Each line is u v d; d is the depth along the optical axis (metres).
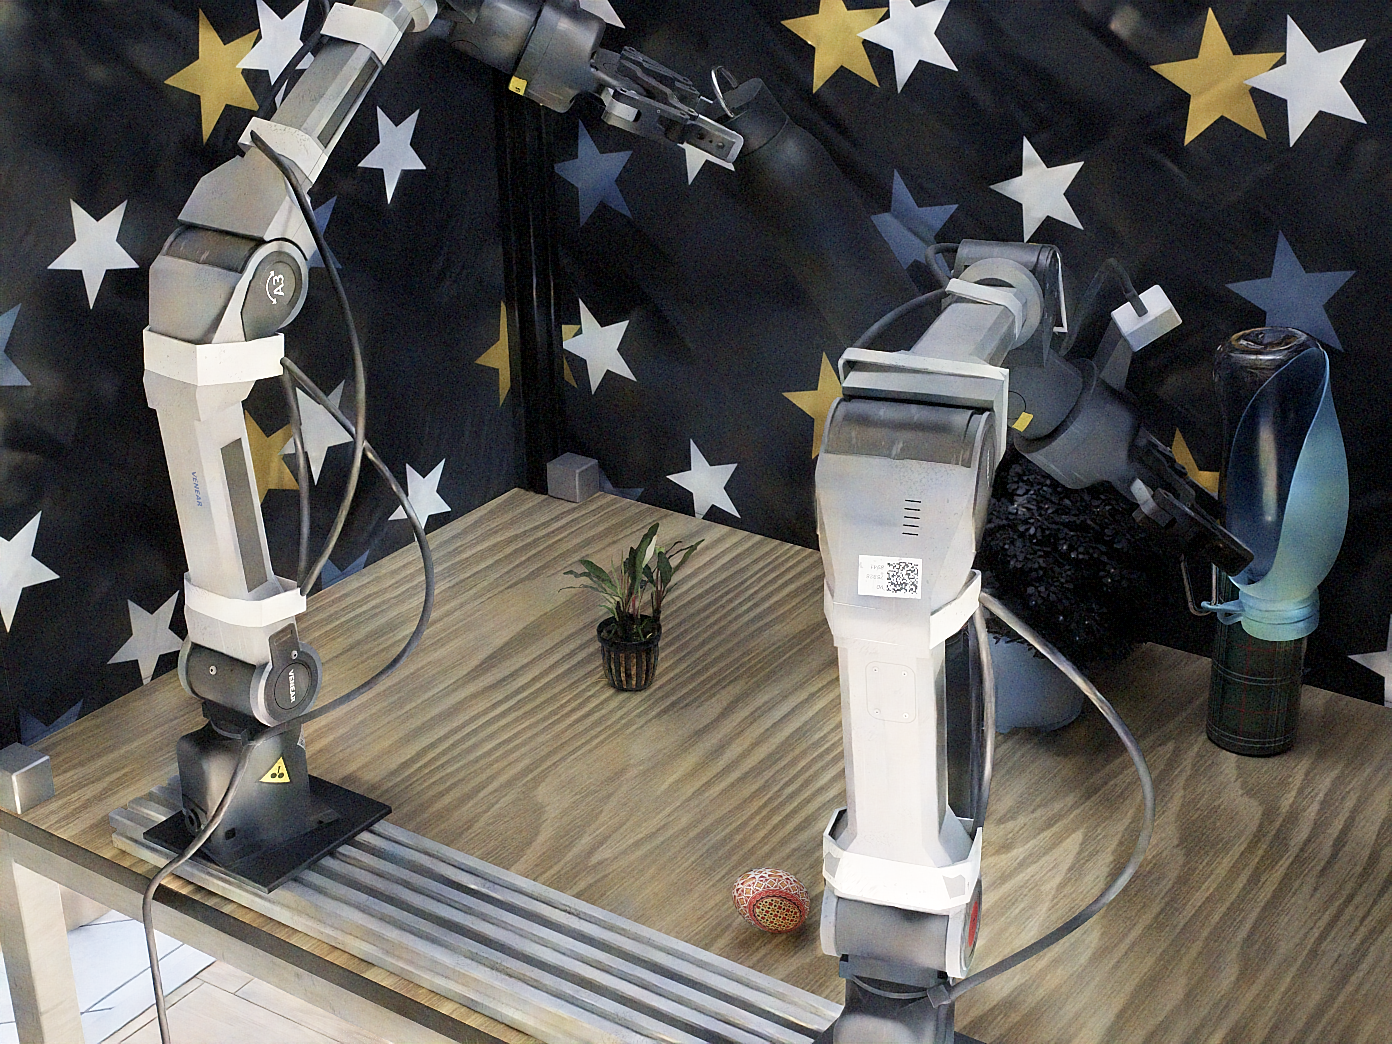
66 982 1.775
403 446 2.045
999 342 1.211
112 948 3.002
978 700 1.278
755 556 2.043
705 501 2.112
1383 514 1.701
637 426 2.130
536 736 1.744
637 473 2.152
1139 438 1.439
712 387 2.056
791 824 1.617
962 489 1.069
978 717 1.272
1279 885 1.531
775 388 2.012
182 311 1.395
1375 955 1.454
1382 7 1.563
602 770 1.694
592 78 1.545
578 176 2.062
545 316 2.130
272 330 1.405
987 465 1.097
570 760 1.709
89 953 2.992
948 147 1.814
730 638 1.892
